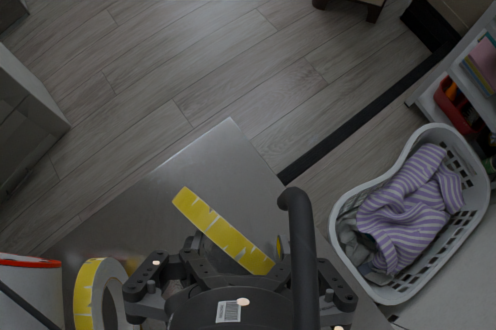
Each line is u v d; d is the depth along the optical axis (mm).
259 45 1557
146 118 1464
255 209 375
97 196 1373
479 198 1011
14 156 1251
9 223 1334
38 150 1362
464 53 984
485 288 647
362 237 1131
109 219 372
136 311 177
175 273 227
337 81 1508
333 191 1226
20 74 1124
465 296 698
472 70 921
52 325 162
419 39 1583
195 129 1449
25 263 187
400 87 1337
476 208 1008
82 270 265
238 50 1550
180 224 371
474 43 999
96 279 261
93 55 1558
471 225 960
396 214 1016
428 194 1018
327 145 1270
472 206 1036
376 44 1567
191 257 225
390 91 1331
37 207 1357
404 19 1597
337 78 1513
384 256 930
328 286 199
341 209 1088
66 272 354
